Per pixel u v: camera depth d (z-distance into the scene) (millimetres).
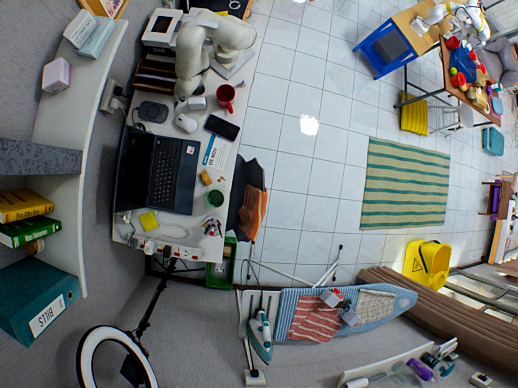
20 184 271
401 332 1152
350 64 2062
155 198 871
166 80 832
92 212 671
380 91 2148
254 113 1782
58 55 329
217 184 971
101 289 687
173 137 907
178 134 928
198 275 1586
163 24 860
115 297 822
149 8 776
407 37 1496
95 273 656
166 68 910
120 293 894
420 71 2358
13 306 115
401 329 1190
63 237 328
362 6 2170
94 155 663
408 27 1512
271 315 947
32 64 252
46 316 175
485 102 1561
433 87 2413
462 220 2508
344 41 2060
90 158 636
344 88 2026
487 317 870
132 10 643
